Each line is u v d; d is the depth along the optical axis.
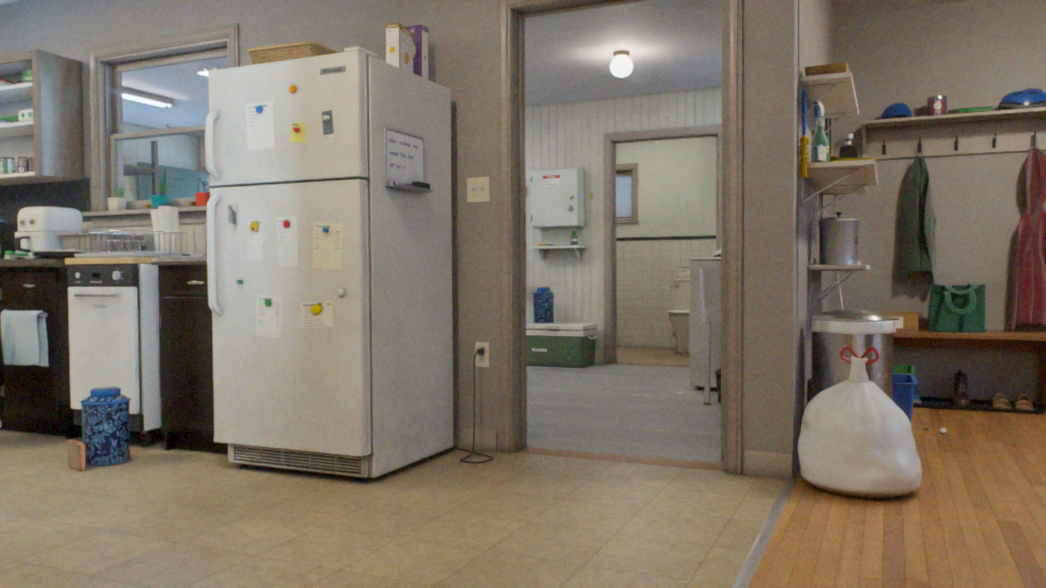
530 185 7.839
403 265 3.431
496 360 3.828
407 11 3.965
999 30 5.115
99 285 3.952
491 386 3.843
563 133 7.688
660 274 9.129
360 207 3.152
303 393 3.280
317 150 3.216
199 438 3.878
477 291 3.857
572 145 7.655
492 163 3.806
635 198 9.201
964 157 5.213
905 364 5.387
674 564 2.330
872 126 5.320
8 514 2.857
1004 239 5.138
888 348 3.399
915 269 5.201
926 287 5.323
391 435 3.358
